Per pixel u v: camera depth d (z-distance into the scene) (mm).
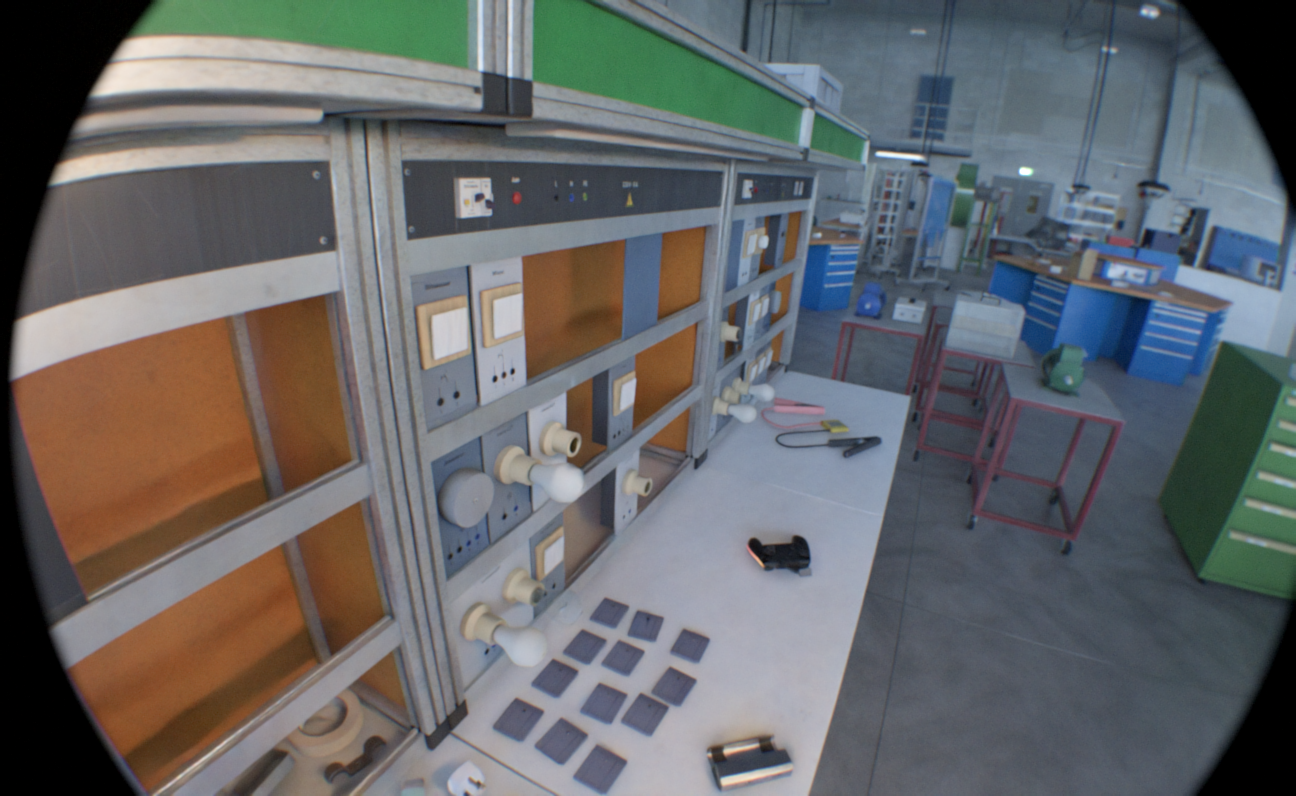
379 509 650
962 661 2009
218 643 742
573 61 517
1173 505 2838
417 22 359
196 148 387
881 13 16049
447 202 643
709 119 818
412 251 619
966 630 2158
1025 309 6661
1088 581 2453
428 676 794
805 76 1618
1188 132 13517
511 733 872
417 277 644
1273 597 2287
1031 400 2471
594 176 894
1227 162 13213
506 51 429
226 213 429
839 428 2007
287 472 759
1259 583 2245
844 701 1836
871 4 15419
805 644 1100
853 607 1203
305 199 490
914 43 15973
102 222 344
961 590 2381
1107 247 7786
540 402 910
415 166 590
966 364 5447
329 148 489
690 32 689
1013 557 2612
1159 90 13508
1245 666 1899
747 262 1740
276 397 705
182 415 647
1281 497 2103
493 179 700
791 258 2409
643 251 1120
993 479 3272
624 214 1004
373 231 561
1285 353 7434
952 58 15678
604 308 1517
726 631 1121
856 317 3687
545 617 1089
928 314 7400
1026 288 6602
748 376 2035
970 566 2538
